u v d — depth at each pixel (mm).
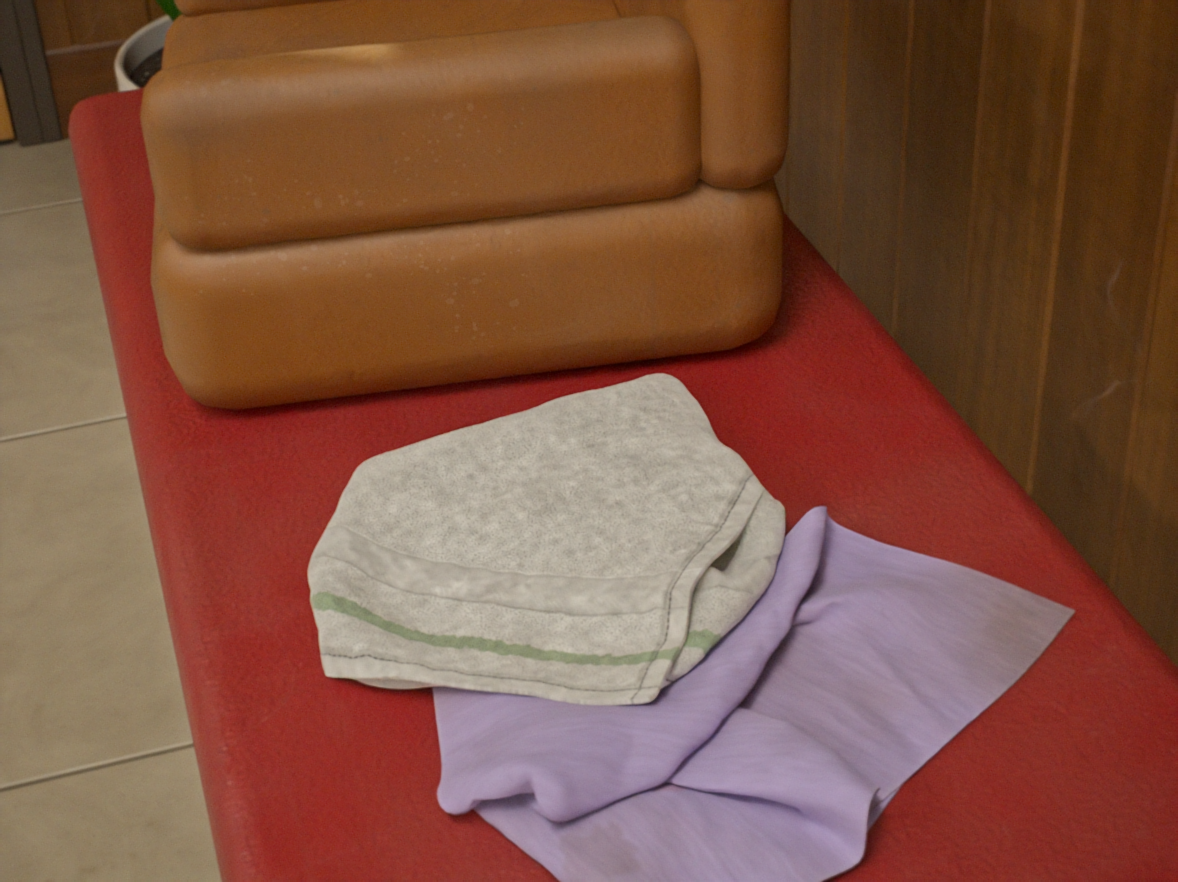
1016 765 715
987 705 740
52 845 1326
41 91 2220
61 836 1333
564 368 940
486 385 945
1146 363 925
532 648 761
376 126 844
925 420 903
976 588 798
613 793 685
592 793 679
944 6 1051
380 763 730
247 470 894
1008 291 1046
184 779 1374
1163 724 729
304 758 734
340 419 925
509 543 809
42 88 2218
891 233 1184
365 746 738
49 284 1978
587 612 770
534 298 904
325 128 841
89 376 1827
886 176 1174
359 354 906
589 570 788
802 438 896
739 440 896
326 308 890
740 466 834
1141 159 888
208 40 1059
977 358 1101
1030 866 674
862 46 1169
